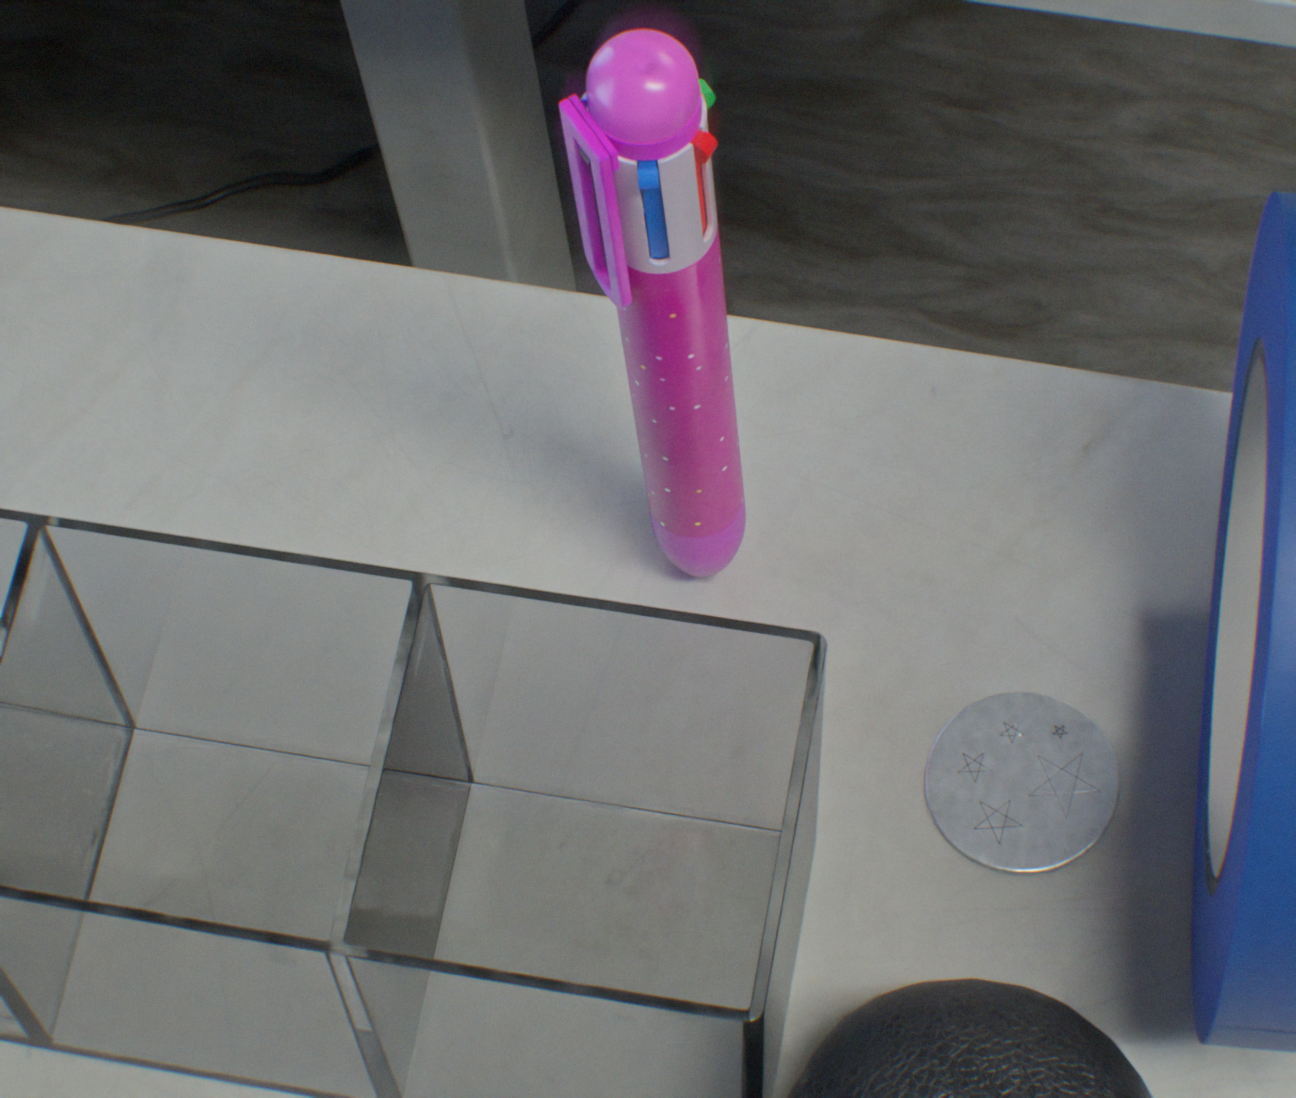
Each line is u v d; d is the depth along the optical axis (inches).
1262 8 38.57
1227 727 19.00
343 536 21.12
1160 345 69.32
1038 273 70.36
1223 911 16.62
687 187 16.08
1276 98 71.92
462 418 21.45
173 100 74.27
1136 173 71.31
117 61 74.91
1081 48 72.92
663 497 19.32
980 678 20.31
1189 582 20.49
